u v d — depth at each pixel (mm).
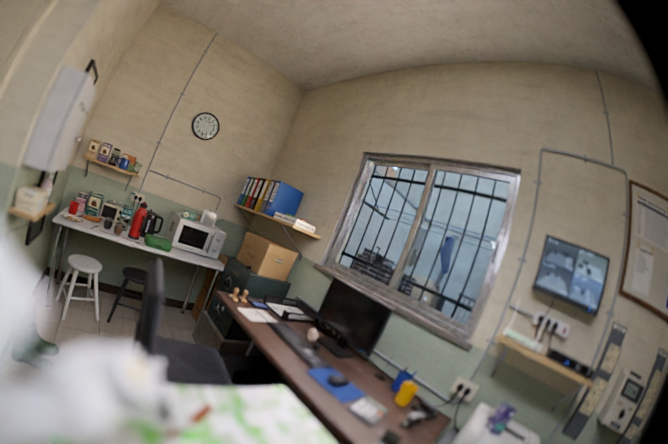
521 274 835
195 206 2621
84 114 1085
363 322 1306
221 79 2360
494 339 867
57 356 1252
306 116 2684
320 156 2319
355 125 2042
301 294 2046
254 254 2068
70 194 1990
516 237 892
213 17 1908
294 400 798
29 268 1372
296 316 1641
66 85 798
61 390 204
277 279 2081
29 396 183
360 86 2095
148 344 888
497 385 767
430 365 1099
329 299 1562
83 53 909
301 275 2108
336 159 2136
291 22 1712
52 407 192
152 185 2356
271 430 614
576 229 601
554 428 408
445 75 1364
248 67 2445
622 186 332
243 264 2145
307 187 2353
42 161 844
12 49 548
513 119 939
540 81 741
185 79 2198
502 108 999
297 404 779
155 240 1952
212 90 2356
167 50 2018
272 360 1074
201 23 2046
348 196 1940
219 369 1258
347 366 1227
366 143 1898
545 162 772
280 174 2778
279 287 2071
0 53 520
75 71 797
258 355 1898
